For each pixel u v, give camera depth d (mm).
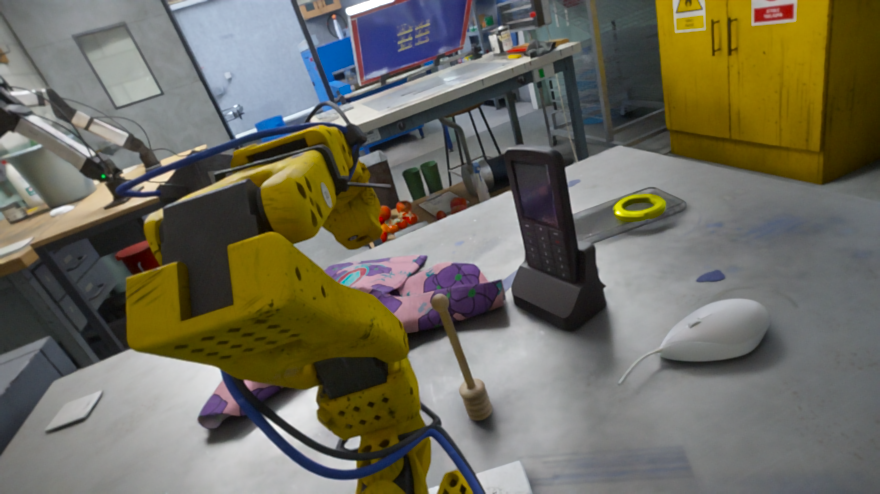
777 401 308
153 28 3649
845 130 2090
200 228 152
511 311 476
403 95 2285
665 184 619
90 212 1571
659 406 330
